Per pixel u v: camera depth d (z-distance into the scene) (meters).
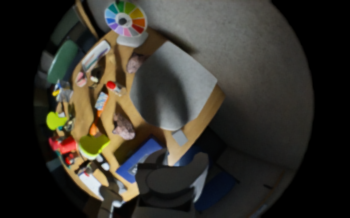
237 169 0.703
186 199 0.051
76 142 0.228
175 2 0.155
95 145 0.185
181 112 0.199
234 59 0.223
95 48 0.262
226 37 0.180
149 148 0.261
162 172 0.085
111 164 0.270
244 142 0.608
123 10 0.134
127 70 0.292
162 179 0.072
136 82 0.182
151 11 0.234
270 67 0.127
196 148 0.625
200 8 0.142
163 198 0.052
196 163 0.102
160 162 0.129
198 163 0.102
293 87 0.069
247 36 0.126
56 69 0.179
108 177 0.249
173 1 0.154
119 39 0.287
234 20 0.115
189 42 0.302
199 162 0.105
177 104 0.198
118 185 0.243
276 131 0.213
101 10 0.291
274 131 0.228
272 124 0.227
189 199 0.051
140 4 0.205
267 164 0.387
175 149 0.335
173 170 0.089
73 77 0.238
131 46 0.309
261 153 0.448
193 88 0.208
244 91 0.286
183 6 0.161
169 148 0.330
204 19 0.172
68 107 0.226
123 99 0.304
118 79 0.302
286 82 0.092
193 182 0.067
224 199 0.467
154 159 0.113
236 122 0.505
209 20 0.166
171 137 0.334
